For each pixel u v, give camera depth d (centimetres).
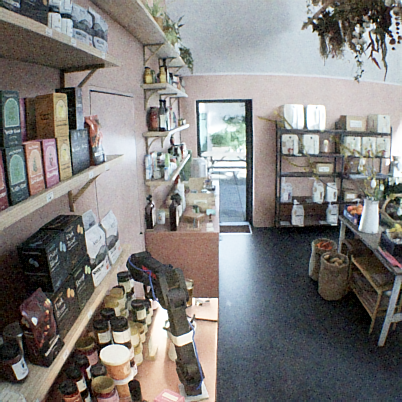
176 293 103.4
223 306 331.0
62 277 85.7
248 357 250.5
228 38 436.4
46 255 76.6
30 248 76.2
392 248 245.7
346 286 328.5
